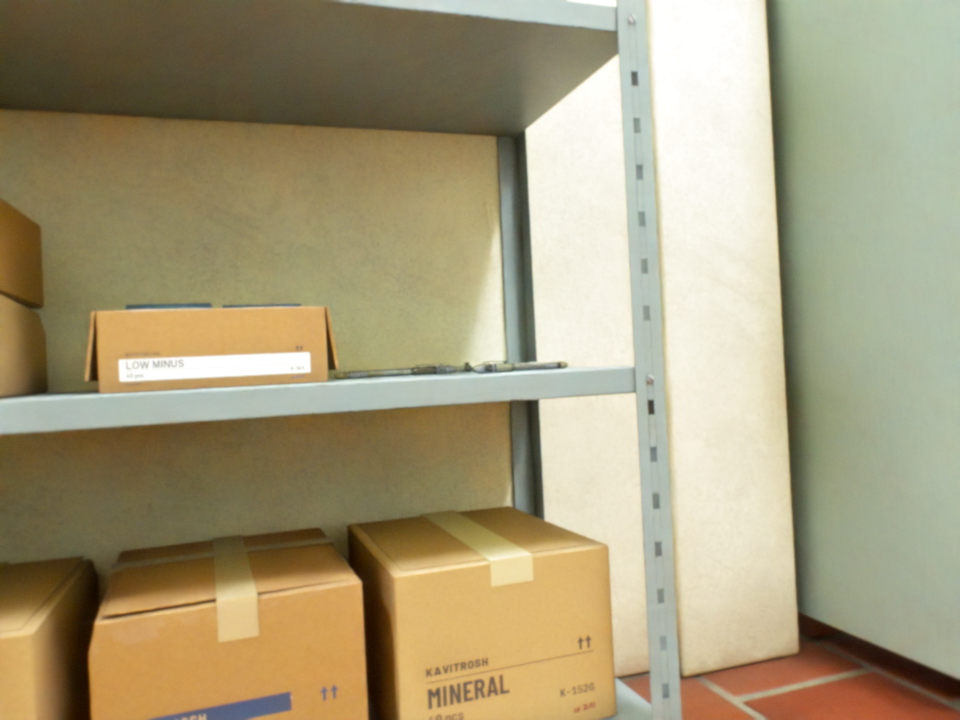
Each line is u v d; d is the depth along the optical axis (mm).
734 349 1221
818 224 1202
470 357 1124
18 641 620
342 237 1067
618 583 1194
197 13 706
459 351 1119
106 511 962
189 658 670
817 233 1204
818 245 1203
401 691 738
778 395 1247
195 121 1008
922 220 1023
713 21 1224
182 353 693
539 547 819
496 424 1135
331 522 1053
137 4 684
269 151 1038
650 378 786
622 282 1210
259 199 1032
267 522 1025
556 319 1171
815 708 1063
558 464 1166
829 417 1197
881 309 1093
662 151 1187
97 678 644
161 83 871
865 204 1112
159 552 881
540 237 1166
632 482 1206
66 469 949
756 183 1244
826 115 1176
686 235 1198
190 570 792
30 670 622
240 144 1026
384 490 1078
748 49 1245
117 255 974
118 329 677
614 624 1190
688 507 1186
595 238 1196
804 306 1238
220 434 1009
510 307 1140
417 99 963
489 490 1128
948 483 1003
